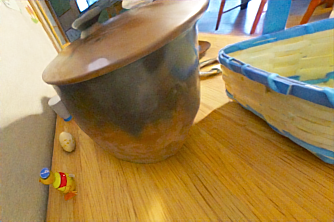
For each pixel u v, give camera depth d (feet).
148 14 0.422
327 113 0.368
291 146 0.528
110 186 0.767
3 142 0.812
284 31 0.586
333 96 0.338
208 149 0.658
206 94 0.878
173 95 0.433
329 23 0.527
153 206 0.609
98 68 0.381
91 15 0.548
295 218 0.417
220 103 0.790
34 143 1.088
